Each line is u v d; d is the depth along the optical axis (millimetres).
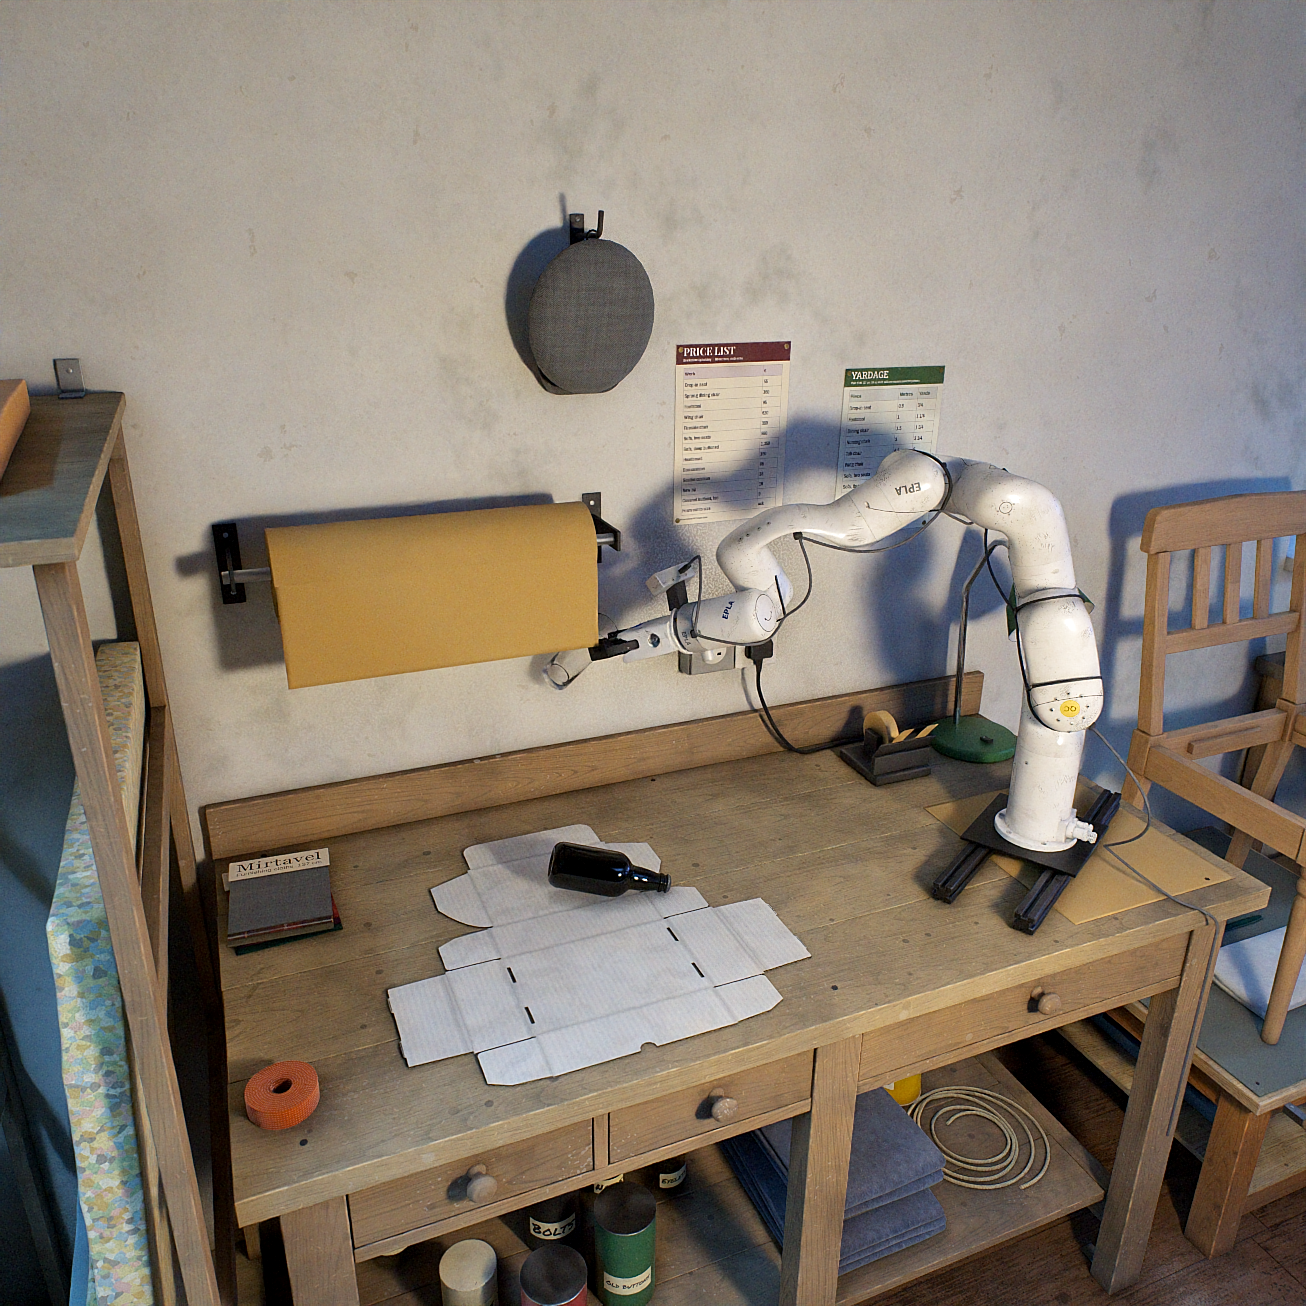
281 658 1606
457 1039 1281
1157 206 1954
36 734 1506
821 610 1969
